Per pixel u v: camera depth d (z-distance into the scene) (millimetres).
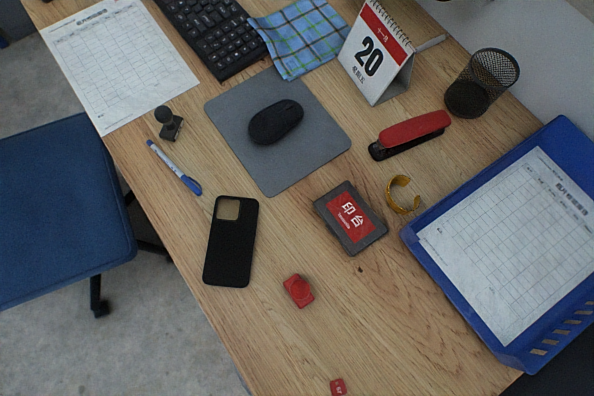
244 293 557
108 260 868
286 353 530
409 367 525
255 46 677
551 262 569
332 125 647
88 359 1210
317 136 640
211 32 698
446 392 514
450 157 632
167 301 1271
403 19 729
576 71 561
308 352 531
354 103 666
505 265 567
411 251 573
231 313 548
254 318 545
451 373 522
